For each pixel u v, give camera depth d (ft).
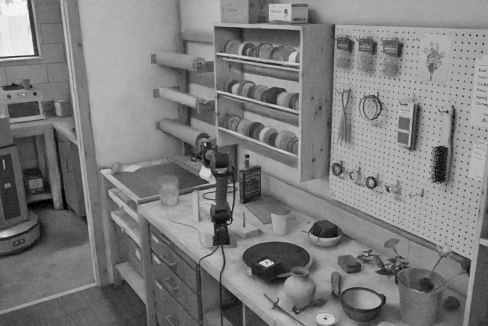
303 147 7.531
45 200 17.635
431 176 6.253
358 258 7.119
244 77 9.555
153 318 10.290
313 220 8.419
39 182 16.809
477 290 5.228
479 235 4.993
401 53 6.300
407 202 6.654
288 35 8.214
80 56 10.484
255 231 7.889
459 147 5.845
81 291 11.946
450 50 5.717
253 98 8.551
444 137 5.901
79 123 10.901
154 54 11.119
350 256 6.981
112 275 12.220
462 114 5.735
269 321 5.897
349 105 7.239
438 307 5.553
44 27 16.949
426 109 6.136
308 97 7.341
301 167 7.610
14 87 16.016
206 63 9.518
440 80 5.895
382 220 7.263
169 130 11.035
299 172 7.635
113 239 11.669
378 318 5.778
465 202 5.910
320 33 7.165
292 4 7.325
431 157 6.201
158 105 11.757
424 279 5.211
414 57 6.147
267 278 6.300
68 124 15.640
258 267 6.352
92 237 11.777
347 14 7.113
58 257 13.592
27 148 17.627
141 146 11.784
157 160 11.837
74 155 14.804
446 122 5.831
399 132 6.361
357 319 5.609
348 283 6.510
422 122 6.220
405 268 6.358
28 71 17.023
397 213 6.837
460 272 5.388
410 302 5.533
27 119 16.010
